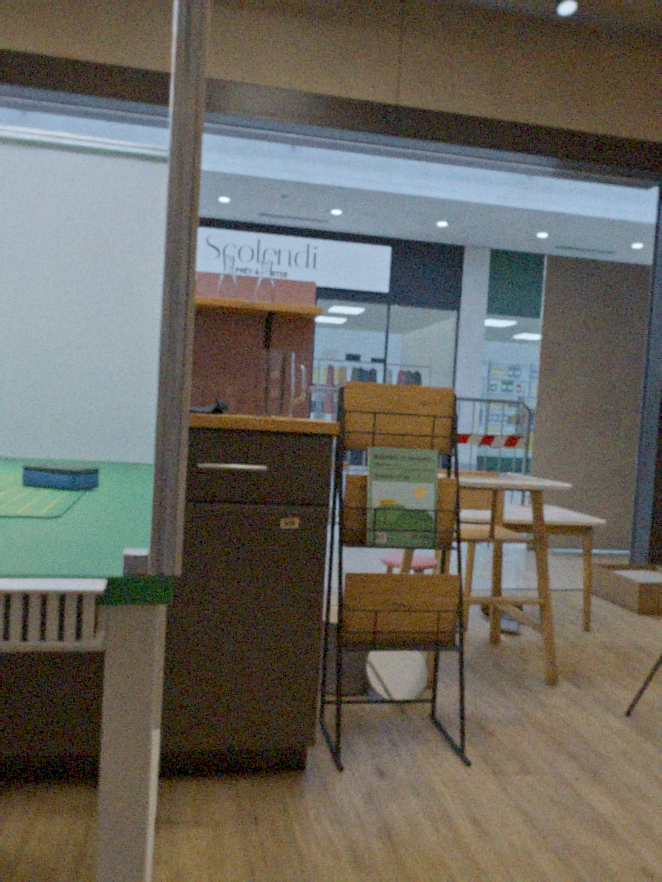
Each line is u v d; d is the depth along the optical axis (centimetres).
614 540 552.9
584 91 402.3
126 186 156.3
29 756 175.9
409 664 243.9
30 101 364.5
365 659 242.5
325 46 375.0
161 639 158.0
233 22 366.0
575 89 401.3
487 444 532.3
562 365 537.7
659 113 411.3
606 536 551.5
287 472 176.7
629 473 552.3
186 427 56.8
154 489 56.5
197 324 214.3
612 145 407.1
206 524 173.8
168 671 173.9
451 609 207.2
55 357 155.2
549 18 368.4
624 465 551.2
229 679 176.7
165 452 57.0
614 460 549.4
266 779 183.3
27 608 52.5
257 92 369.9
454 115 389.5
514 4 359.2
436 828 165.8
